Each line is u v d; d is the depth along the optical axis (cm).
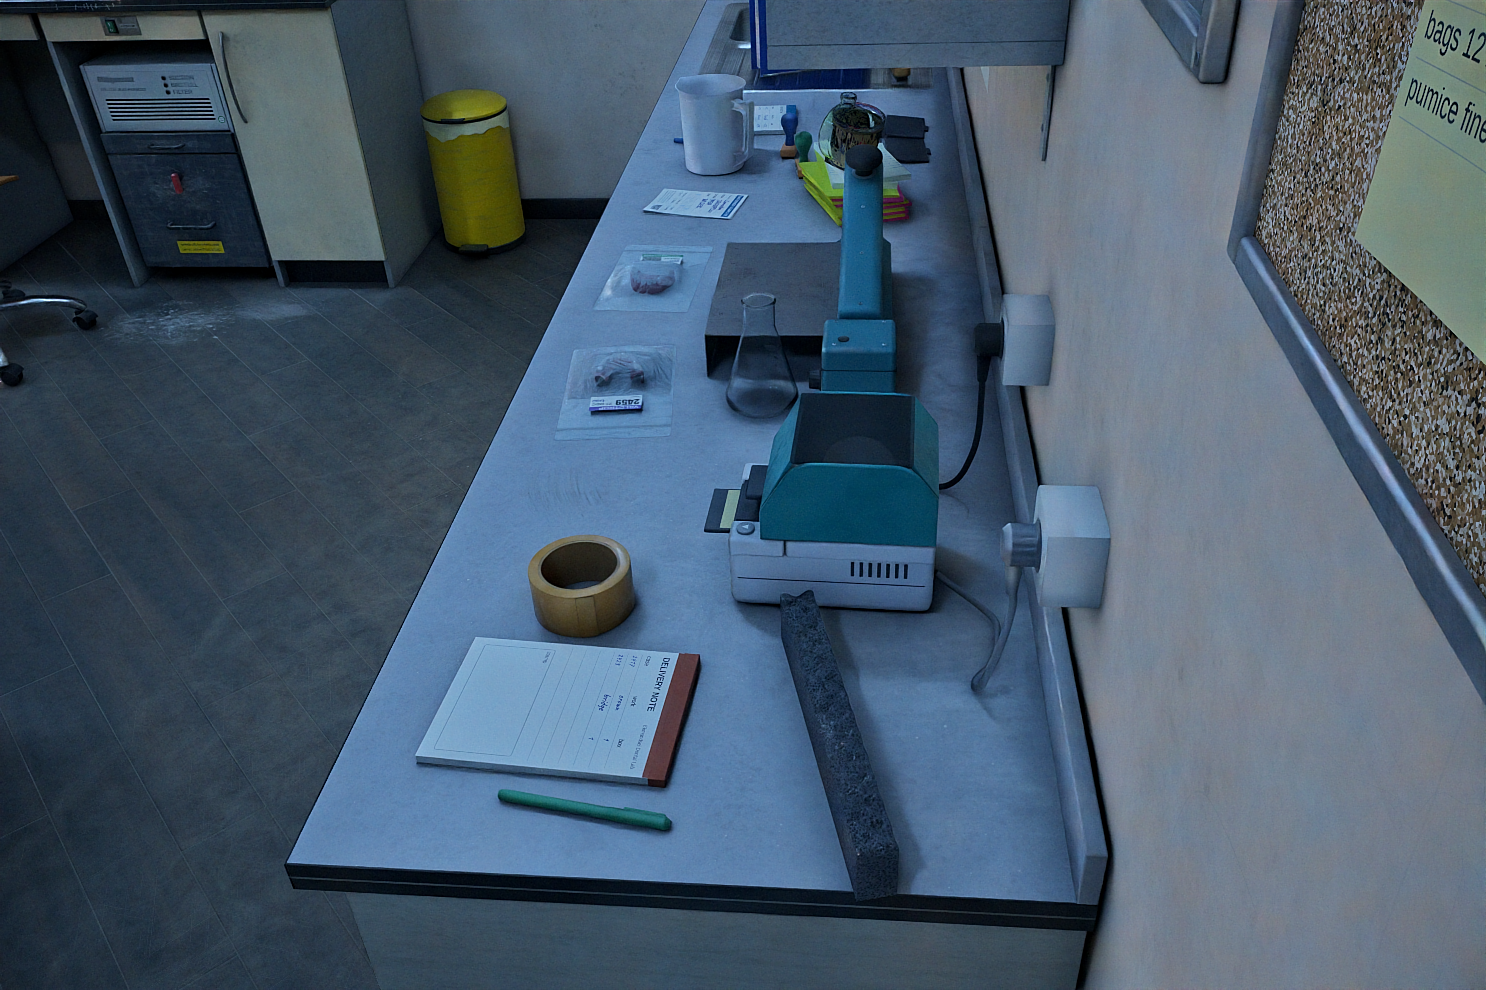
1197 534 64.3
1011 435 128.9
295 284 396.4
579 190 428.5
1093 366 94.5
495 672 106.9
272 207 376.6
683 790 96.1
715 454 136.3
